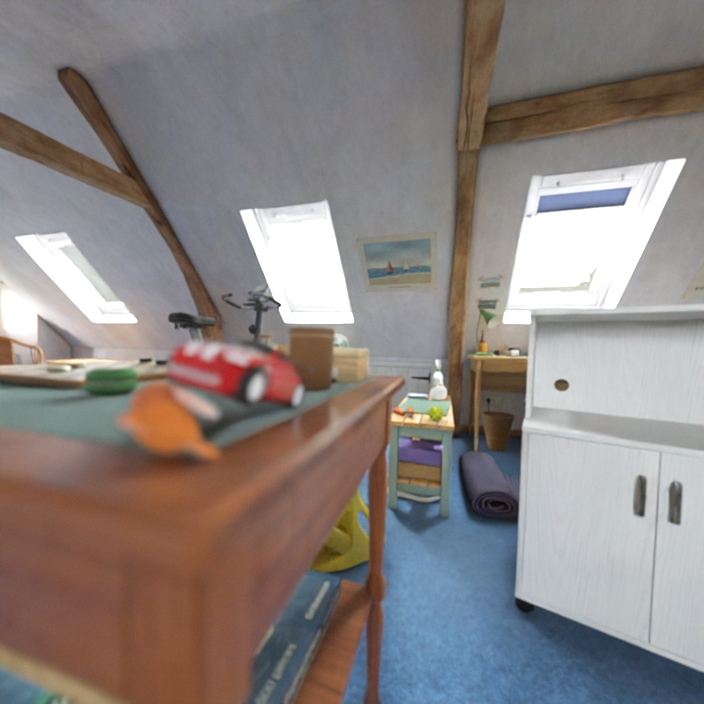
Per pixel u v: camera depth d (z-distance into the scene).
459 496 1.671
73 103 2.138
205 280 3.005
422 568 1.121
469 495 1.580
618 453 0.805
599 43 1.428
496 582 1.063
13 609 0.188
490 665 0.784
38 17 1.630
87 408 0.298
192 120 2.043
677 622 0.752
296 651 0.490
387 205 2.138
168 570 0.149
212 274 2.932
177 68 1.862
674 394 1.028
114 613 0.163
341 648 0.547
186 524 0.118
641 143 1.631
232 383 0.213
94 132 2.245
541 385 1.229
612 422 0.995
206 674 0.153
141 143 2.224
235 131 2.030
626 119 1.536
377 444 0.570
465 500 1.629
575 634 0.875
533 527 0.911
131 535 0.122
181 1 1.537
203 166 2.238
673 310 0.808
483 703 0.700
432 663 0.785
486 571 1.114
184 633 0.148
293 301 3.163
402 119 1.788
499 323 2.593
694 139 1.576
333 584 0.628
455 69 1.595
